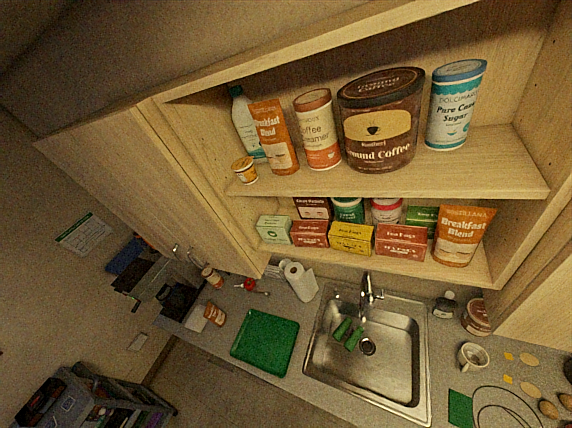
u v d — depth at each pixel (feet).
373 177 1.566
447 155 1.486
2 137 4.222
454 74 1.233
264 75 1.905
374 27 0.850
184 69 2.216
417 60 1.464
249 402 5.859
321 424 5.115
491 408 2.598
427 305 3.564
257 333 4.107
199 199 1.964
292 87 1.892
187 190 1.905
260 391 5.957
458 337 3.155
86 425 4.187
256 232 2.667
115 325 6.120
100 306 5.782
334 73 1.698
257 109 1.703
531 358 2.770
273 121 1.670
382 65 1.553
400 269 1.958
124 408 5.041
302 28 1.578
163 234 3.019
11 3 1.710
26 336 4.637
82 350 5.493
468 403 2.657
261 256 2.912
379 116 1.287
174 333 4.686
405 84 1.226
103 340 5.883
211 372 6.707
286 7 1.564
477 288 3.012
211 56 2.019
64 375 4.926
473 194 1.231
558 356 2.722
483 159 1.358
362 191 1.503
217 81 1.259
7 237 4.340
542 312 1.388
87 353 5.587
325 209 2.504
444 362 3.014
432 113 1.435
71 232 5.179
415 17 0.791
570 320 1.349
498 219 1.626
